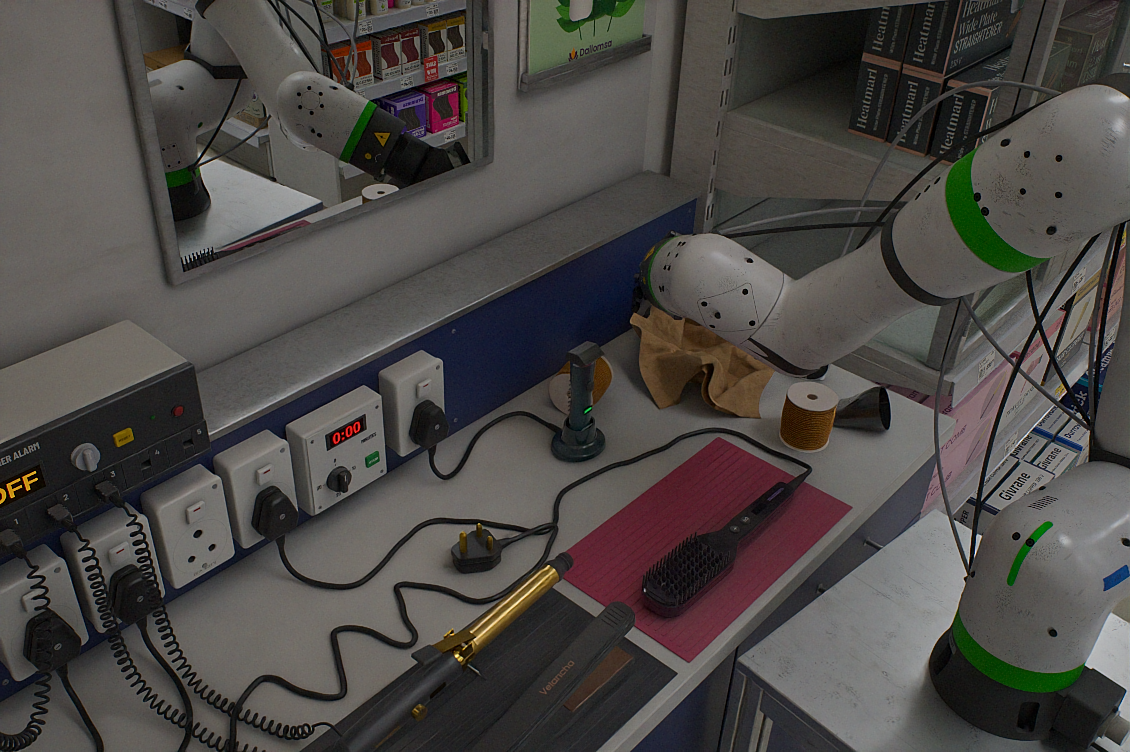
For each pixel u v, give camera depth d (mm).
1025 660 1095
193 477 1163
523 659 1184
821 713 1164
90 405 1015
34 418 996
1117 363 1127
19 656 1062
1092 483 1104
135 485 1086
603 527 1365
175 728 1097
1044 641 1074
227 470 1178
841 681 1201
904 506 1605
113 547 1095
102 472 1049
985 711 1145
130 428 1050
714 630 1230
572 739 1102
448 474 1423
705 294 1242
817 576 1417
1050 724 1139
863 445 1528
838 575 1490
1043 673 1100
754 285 1246
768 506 1369
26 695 1124
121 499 1035
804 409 1473
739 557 1329
